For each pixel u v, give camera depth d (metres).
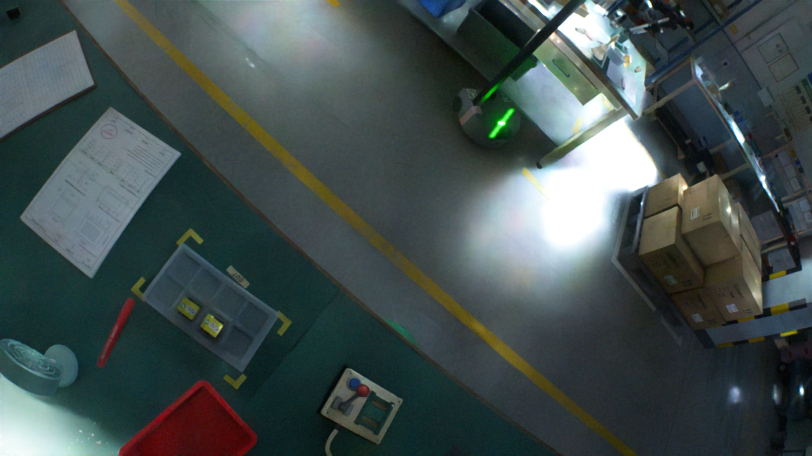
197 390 0.497
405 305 1.547
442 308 1.613
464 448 0.682
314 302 0.669
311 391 0.610
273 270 0.657
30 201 0.482
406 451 0.636
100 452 0.414
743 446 2.496
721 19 2.406
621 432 1.816
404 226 1.673
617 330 2.057
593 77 1.594
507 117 1.994
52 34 0.574
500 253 1.851
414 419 0.666
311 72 1.749
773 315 1.852
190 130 1.398
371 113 1.812
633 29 1.613
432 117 1.972
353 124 1.745
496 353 1.648
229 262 0.627
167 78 1.418
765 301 1.950
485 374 1.588
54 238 0.489
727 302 1.885
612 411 1.835
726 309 1.925
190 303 0.543
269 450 0.542
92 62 0.609
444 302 1.627
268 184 1.474
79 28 0.611
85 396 0.437
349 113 1.757
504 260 1.847
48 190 0.504
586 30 1.579
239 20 1.677
